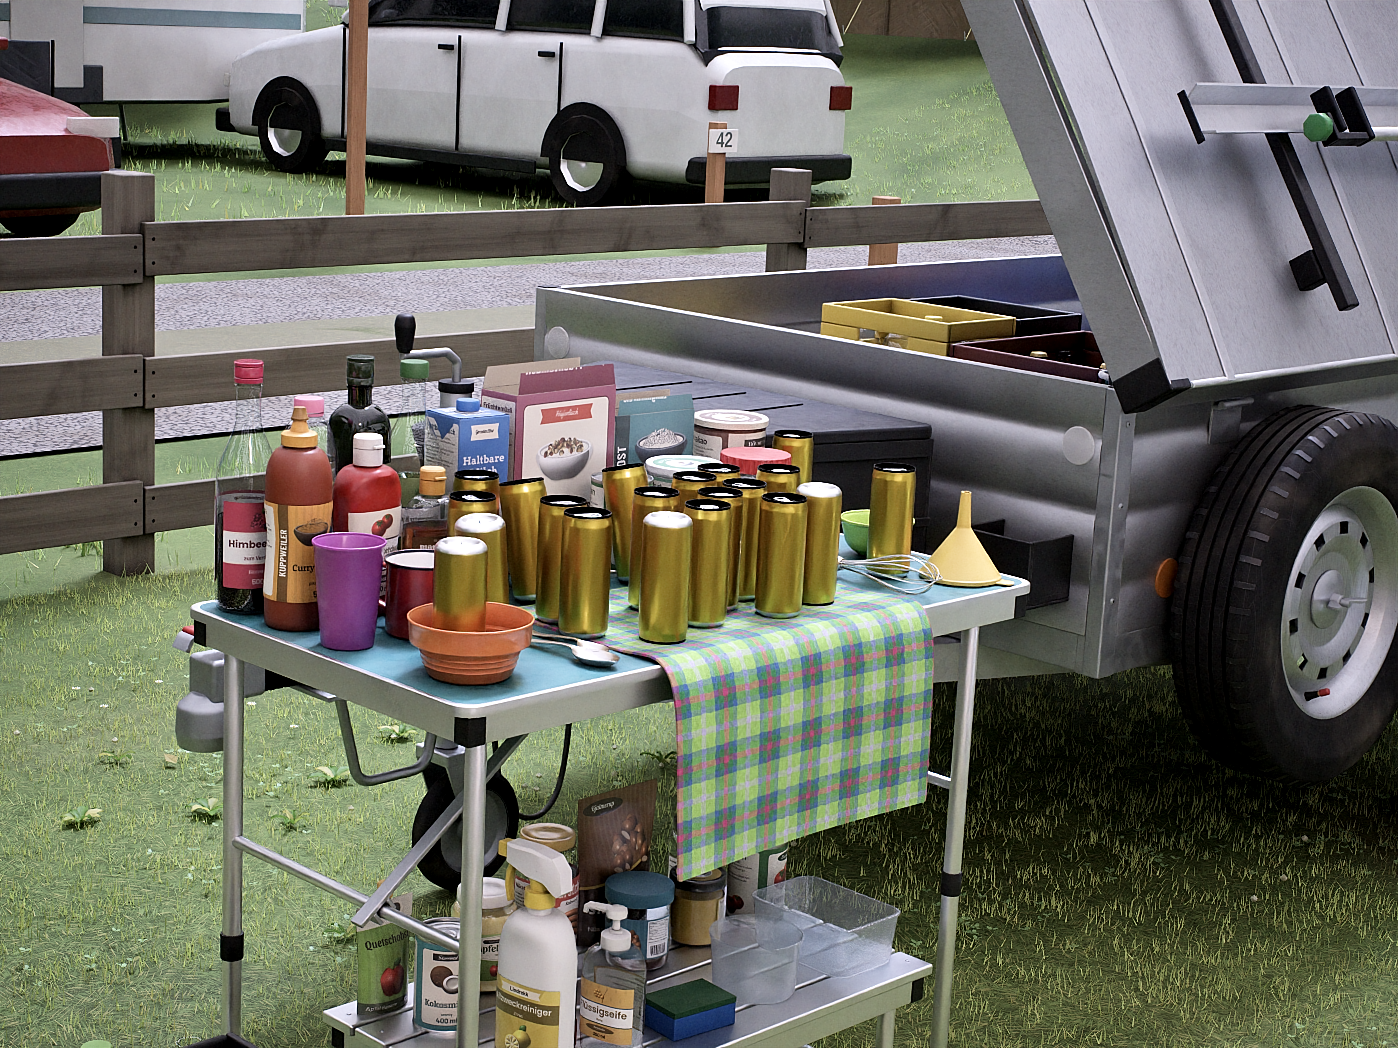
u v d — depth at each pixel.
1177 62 3.585
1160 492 3.496
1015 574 3.417
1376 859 4.122
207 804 4.058
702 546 2.565
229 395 5.703
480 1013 2.725
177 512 5.660
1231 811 4.337
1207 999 3.491
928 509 3.652
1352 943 3.735
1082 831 4.186
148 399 5.545
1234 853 4.116
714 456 3.028
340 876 3.801
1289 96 3.616
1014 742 4.684
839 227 7.149
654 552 2.497
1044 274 5.244
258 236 5.677
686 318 3.971
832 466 3.465
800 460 3.036
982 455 3.565
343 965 3.457
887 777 2.712
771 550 2.627
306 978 3.405
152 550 5.658
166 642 5.085
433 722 2.320
